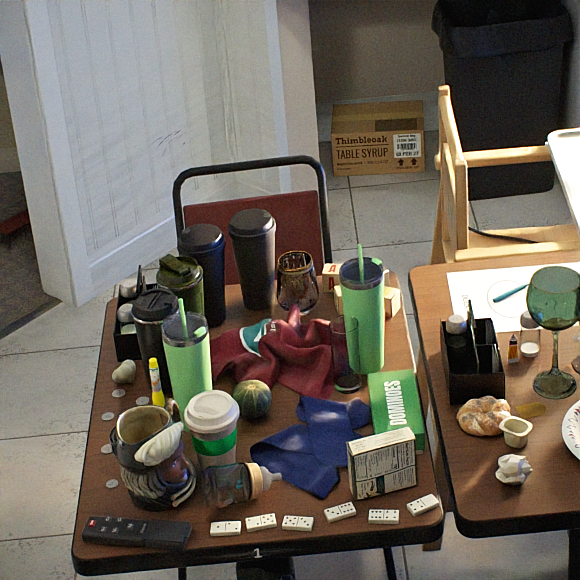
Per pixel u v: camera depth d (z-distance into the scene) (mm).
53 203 4148
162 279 2548
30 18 3870
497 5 4563
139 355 2631
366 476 2217
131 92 4242
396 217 4592
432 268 2813
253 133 4540
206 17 4395
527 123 4504
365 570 3222
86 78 4094
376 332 2489
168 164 4444
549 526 2181
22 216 4620
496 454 2306
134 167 4336
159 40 4271
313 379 2513
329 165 4950
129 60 4201
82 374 3998
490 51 4336
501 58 4382
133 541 2190
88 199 4228
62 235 4195
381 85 5033
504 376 2401
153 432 2298
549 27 4329
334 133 4803
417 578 3185
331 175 4884
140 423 2281
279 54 4357
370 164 4839
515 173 4592
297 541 2179
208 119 4527
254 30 4339
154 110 4334
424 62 4997
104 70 4137
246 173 4648
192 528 2222
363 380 2514
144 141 4338
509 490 2228
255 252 2665
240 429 2427
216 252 2622
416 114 4868
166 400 2301
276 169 4514
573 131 3257
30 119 4055
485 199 4638
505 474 2216
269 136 4474
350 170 4856
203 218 3068
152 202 4436
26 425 3817
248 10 4323
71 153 4116
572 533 2660
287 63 4420
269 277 2710
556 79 4437
